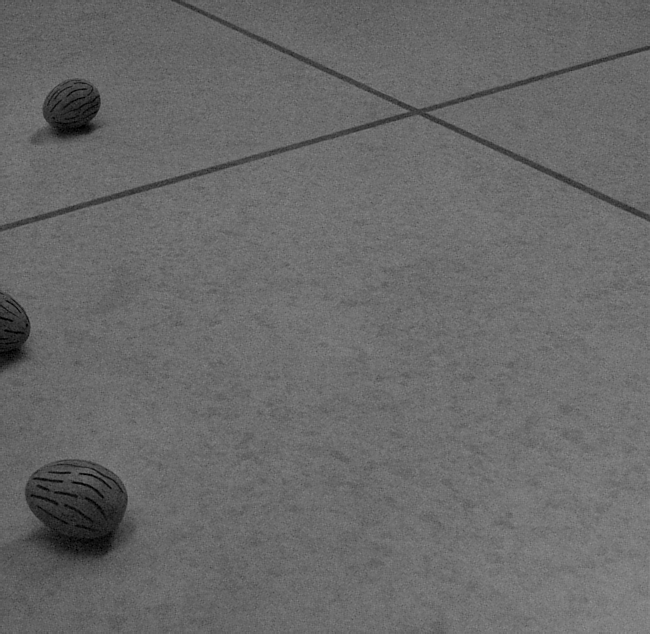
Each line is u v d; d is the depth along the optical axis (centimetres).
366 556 33.9
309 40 67.3
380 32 68.7
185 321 43.5
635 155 56.2
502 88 62.4
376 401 39.9
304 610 32.1
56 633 31.2
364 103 60.3
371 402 39.8
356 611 32.1
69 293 44.8
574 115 59.8
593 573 33.6
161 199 51.1
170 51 65.3
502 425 39.0
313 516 35.2
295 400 39.8
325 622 31.8
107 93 60.3
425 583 33.1
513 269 47.2
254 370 41.1
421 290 45.7
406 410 39.5
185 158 54.5
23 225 48.9
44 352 41.6
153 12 70.3
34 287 45.0
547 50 67.2
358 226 49.7
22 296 44.5
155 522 34.7
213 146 55.6
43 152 54.5
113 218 49.6
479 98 61.3
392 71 63.9
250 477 36.5
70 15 69.5
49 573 32.9
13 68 62.6
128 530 34.4
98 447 37.5
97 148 55.1
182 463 36.9
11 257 46.8
